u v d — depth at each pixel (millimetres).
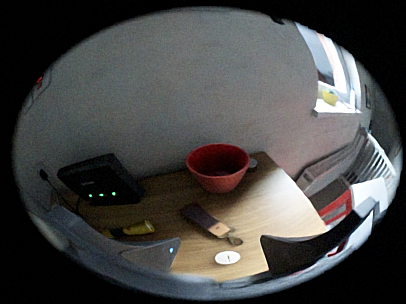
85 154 262
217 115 294
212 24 92
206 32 122
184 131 304
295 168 605
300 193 280
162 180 357
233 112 298
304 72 231
